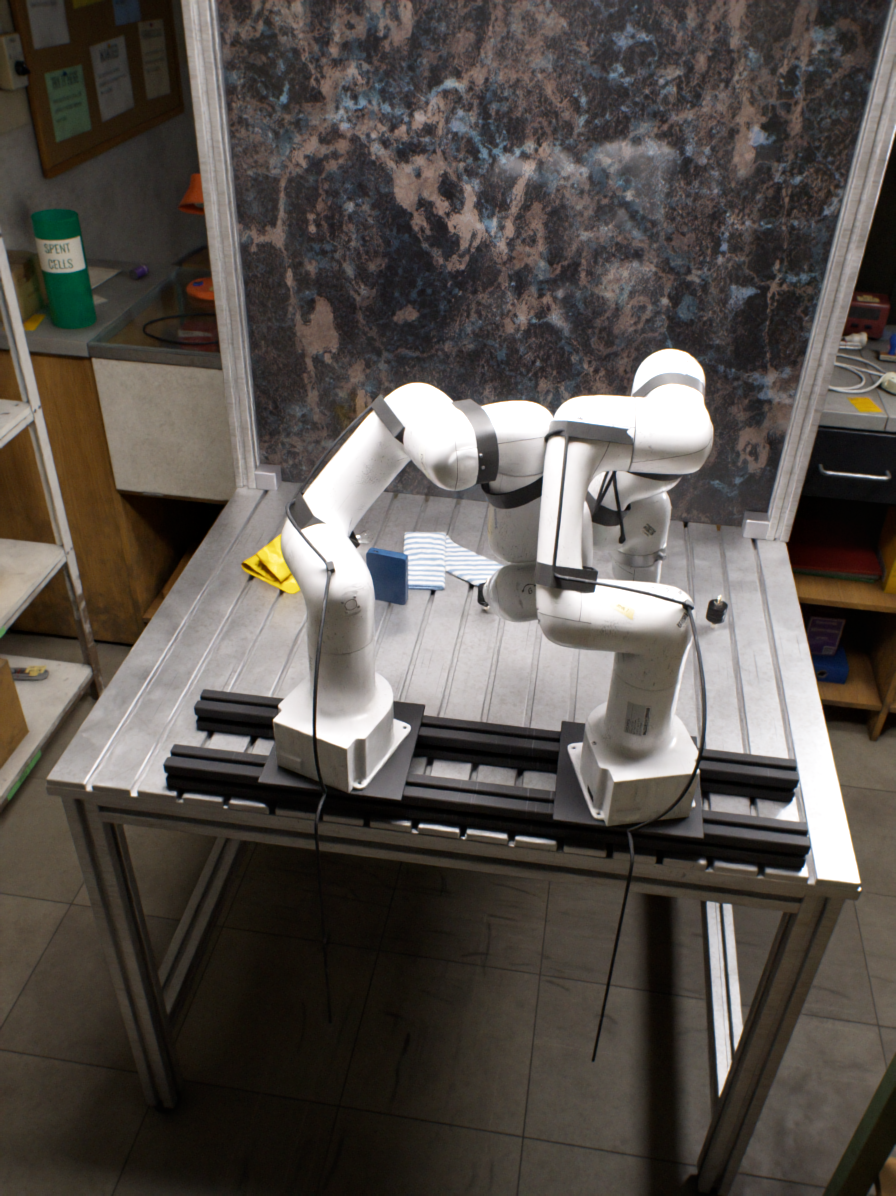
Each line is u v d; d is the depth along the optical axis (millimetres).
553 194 1581
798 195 1533
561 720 1427
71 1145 1748
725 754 1323
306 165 1608
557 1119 1811
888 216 3930
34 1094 1818
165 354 2286
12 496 2602
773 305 1632
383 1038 1926
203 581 1674
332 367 1801
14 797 2388
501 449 1118
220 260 1685
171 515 2891
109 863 1405
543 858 1261
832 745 2622
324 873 2237
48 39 2744
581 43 1457
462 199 1605
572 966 2066
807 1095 1861
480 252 1649
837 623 2586
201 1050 1895
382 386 1809
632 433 1075
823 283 1596
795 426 1703
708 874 1236
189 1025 1935
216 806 1290
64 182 2939
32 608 2814
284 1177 1717
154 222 3545
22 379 2148
